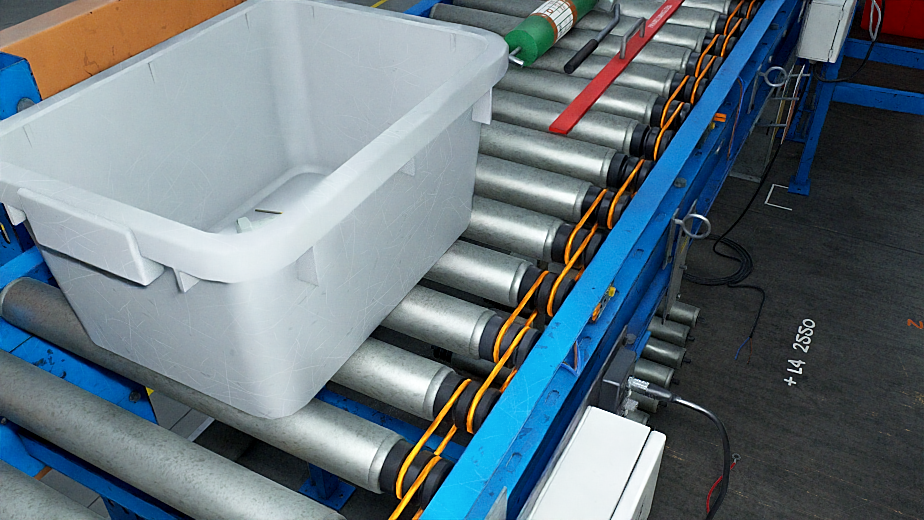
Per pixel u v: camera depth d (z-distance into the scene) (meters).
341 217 0.568
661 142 1.025
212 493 0.605
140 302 0.624
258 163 0.895
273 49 0.872
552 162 1.008
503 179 0.957
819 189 2.467
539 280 0.798
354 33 0.834
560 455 0.736
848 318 2.006
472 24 1.351
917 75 3.083
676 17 1.355
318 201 0.544
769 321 2.001
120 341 0.689
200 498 0.607
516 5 1.394
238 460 1.685
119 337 0.685
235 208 0.879
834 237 2.273
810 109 2.632
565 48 1.291
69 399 0.676
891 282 2.113
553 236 0.862
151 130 0.755
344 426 0.649
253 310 0.563
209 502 0.603
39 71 0.984
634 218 0.884
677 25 1.297
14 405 0.686
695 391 1.821
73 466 0.843
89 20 1.026
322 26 0.849
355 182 0.571
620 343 0.844
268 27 0.858
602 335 0.838
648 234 0.976
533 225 0.871
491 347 0.743
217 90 0.817
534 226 0.871
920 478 1.627
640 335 1.056
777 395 1.808
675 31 1.289
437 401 0.687
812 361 1.890
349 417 0.659
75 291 0.670
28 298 0.784
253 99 0.866
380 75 0.844
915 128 2.759
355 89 0.869
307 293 0.598
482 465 0.624
